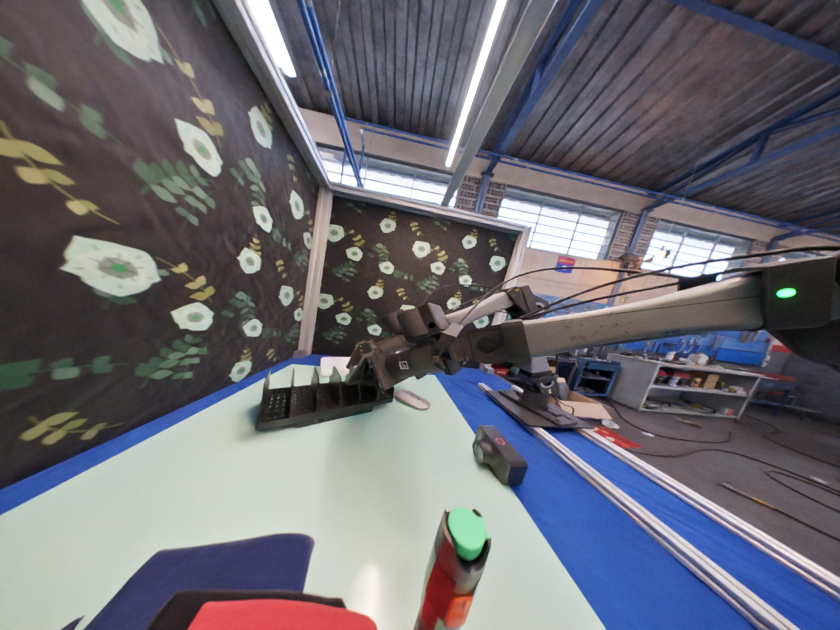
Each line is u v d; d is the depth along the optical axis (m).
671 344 3.099
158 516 0.181
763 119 1.837
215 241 0.345
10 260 0.168
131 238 0.239
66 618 0.122
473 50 1.600
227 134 0.328
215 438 0.284
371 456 0.289
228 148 0.335
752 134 1.961
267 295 0.515
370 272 0.782
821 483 1.413
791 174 2.296
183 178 0.280
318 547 0.173
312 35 0.697
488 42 0.950
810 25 1.317
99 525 0.169
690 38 1.437
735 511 1.070
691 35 1.423
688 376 2.559
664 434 1.904
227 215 0.358
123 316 0.247
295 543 0.162
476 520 0.095
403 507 0.219
